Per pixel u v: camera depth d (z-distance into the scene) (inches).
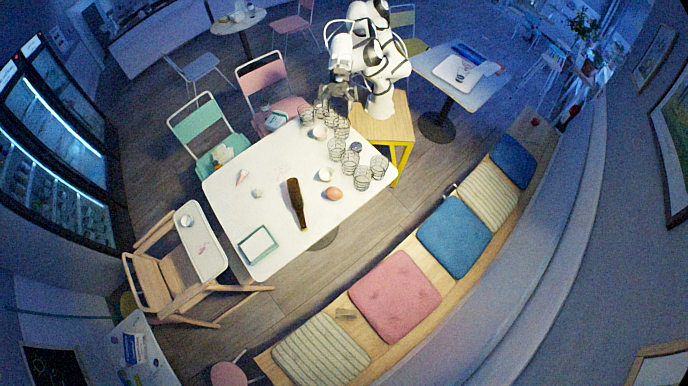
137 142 85.62
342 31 114.69
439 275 45.48
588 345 9.24
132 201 72.73
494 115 87.95
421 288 43.01
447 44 62.59
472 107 50.10
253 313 58.14
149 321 41.49
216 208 40.03
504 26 135.94
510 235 47.41
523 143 60.12
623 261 10.96
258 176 42.62
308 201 40.43
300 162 43.70
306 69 99.11
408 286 43.28
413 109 87.81
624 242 12.14
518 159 55.55
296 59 102.98
